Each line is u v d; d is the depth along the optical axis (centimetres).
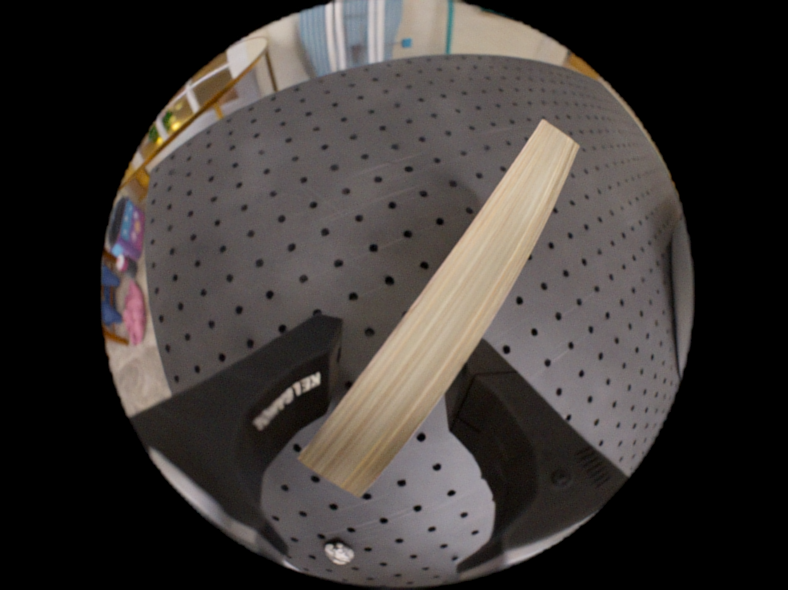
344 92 24.4
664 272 22.9
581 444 5.5
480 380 7.9
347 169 22.1
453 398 9.4
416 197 21.9
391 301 20.0
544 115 26.0
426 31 85.3
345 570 14.3
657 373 20.0
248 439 5.5
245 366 6.8
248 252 20.0
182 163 21.7
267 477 16.4
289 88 24.4
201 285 19.2
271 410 6.5
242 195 21.1
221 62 39.5
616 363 20.0
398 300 20.0
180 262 19.5
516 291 20.7
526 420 6.4
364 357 19.0
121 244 73.6
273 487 16.2
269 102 23.8
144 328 83.0
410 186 22.1
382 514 16.4
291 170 21.8
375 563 14.9
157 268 19.1
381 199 21.7
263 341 18.7
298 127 23.0
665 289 22.4
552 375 19.5
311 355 7.9
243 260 19.9
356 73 25.4
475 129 24.2
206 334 18.4
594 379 19.6
